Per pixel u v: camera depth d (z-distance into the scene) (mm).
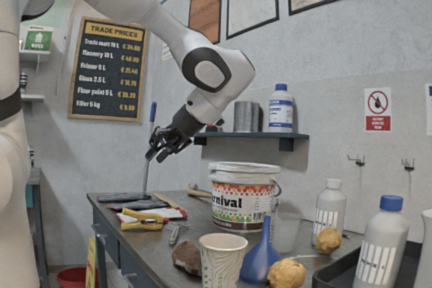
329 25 907
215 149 1481
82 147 2061
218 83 588
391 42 696
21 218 303
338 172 866
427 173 589
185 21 1886
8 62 299
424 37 587
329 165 899
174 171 1936
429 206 573
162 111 2139
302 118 1006
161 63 2199
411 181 634
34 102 1819
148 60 2321
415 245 519
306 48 1012
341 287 440
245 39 1330
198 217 984
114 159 2213
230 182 812
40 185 1877
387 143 711
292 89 1047
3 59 289
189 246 661
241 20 1349
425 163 596
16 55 319
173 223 847
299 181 1011
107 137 2171
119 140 2229
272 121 1003
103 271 1228
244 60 593
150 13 541
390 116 700
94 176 2125
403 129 662
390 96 697
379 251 373
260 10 1225
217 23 1535
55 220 1947
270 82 1188
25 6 326
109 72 2126
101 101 2109
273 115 1000
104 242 975
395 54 690
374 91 746
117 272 2063
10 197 256
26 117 1791
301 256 625
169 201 1183
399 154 674
